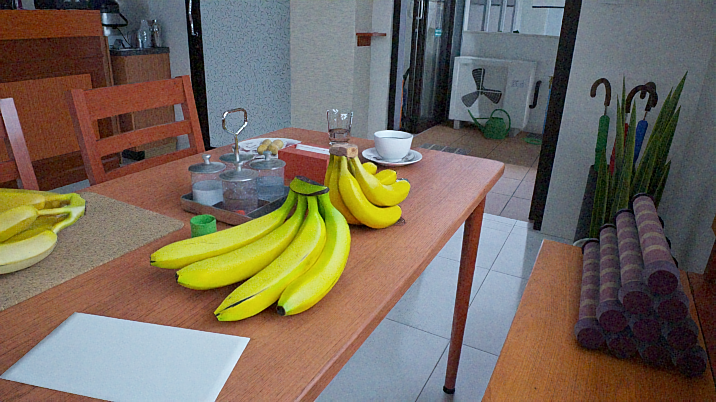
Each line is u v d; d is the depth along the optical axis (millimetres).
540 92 4862
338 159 728
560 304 1144
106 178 1237
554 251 1418
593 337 960
